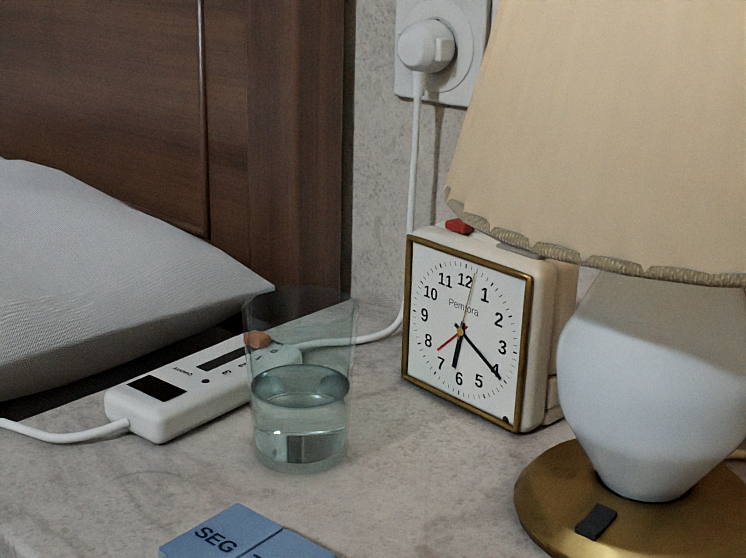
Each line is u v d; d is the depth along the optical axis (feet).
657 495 1.466
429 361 1.958
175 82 2.712
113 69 2.905
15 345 2.001
